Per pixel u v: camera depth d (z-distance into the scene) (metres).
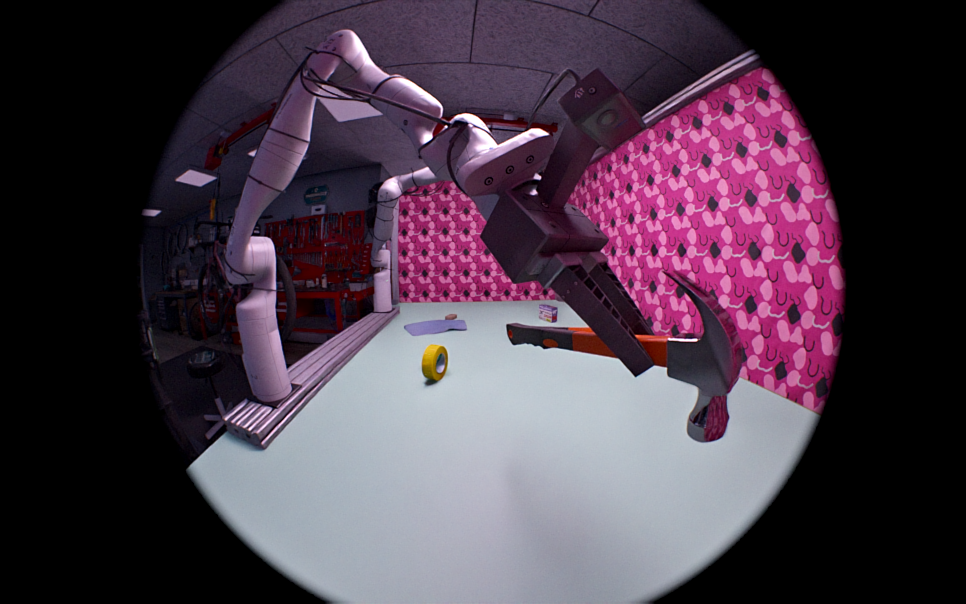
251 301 0.300
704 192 0.540
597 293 0.168
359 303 2.873
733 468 0.164
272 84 0.794
